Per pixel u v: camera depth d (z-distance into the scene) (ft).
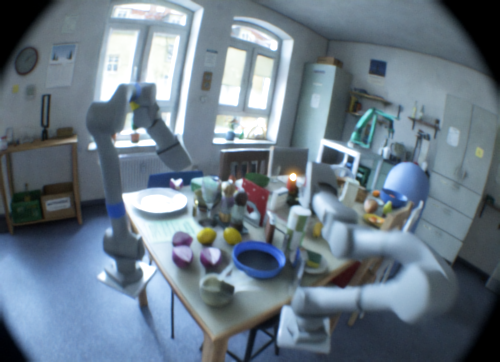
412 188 5.776
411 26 6.016
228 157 5.124
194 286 2.299
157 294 5.029
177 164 2.669
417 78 8.664
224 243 3.092
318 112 11.609
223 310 2.078
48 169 6.326
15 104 4.631
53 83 5.352
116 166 1.576
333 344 4.360
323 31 10.757
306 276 2.710
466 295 5.667
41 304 3.521
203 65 8.576
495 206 5.911
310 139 12.242
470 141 6.277
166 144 2.446
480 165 6.043
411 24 5.853
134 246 1.956
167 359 3.558
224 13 7.987
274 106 12.267
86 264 5.206
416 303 0.681
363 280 4.198
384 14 6.136
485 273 6.631
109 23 6.109
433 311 0.659
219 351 2.146
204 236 2.876
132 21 6.665
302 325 1.820
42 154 5.999
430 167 9.049
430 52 7.450
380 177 9.877
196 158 10.115
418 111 9.057
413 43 7.527
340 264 3.006
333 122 11.755
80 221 6.620
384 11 5.892
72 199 6.344
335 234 1.498
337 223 1.572
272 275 2.608
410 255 0.904
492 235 6.477
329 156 12.625
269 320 3.172
